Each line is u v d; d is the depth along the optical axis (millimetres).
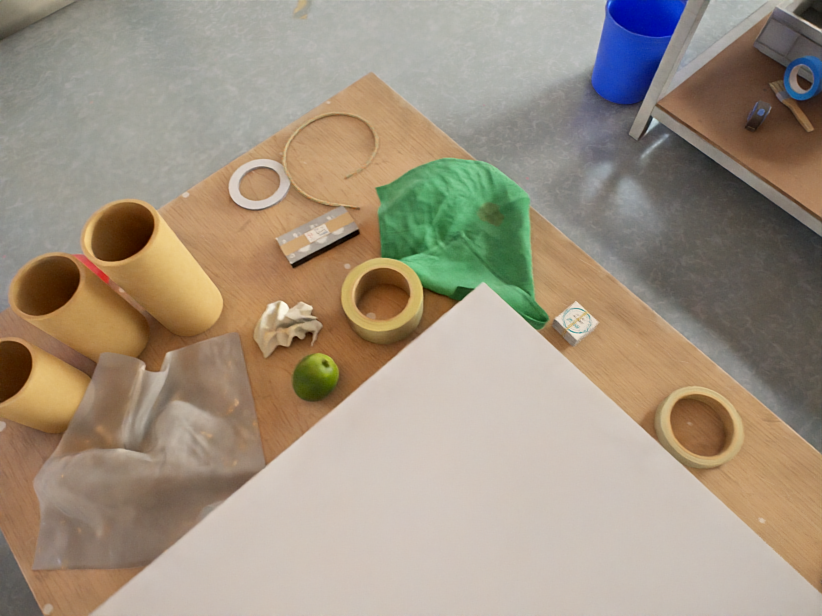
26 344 638
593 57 1998
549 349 656
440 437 617
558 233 814
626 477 592
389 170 873
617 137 1842
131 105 1977
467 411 628
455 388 640
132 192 1816
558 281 782
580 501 584
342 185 864
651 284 1613
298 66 2029
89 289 633
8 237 1759
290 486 600
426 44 2054
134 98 1991
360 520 584
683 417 696
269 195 860
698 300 1587
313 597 555
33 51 2113
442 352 659
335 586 558
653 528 571
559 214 1724
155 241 597
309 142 902
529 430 617
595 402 627
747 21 1828
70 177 1851
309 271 802
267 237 828
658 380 717
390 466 606
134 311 738
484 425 621
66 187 1834
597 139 1842
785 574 549
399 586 556
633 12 1825
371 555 569
